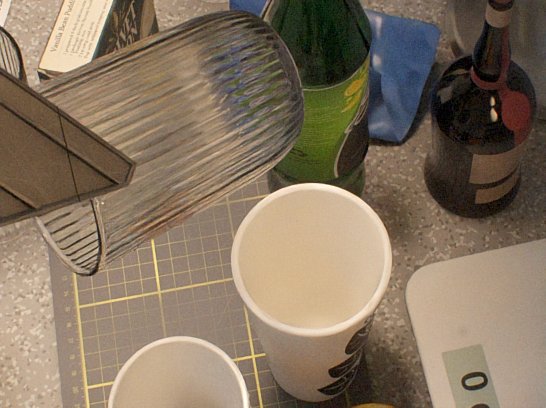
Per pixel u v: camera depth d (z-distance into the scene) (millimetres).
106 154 616
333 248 831
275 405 861
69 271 910
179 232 921
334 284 852
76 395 869
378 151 949
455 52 978
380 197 932
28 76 989
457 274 882
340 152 839
